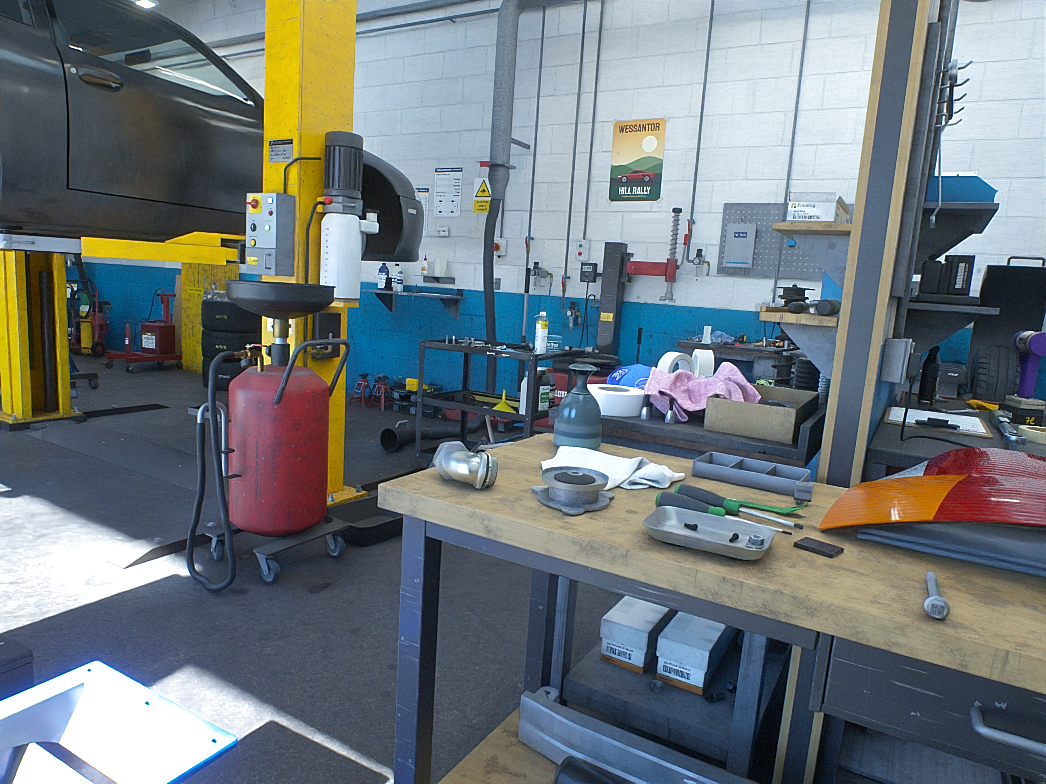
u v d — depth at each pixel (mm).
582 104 5356
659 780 1315
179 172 3246
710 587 868
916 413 1836
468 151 5926
